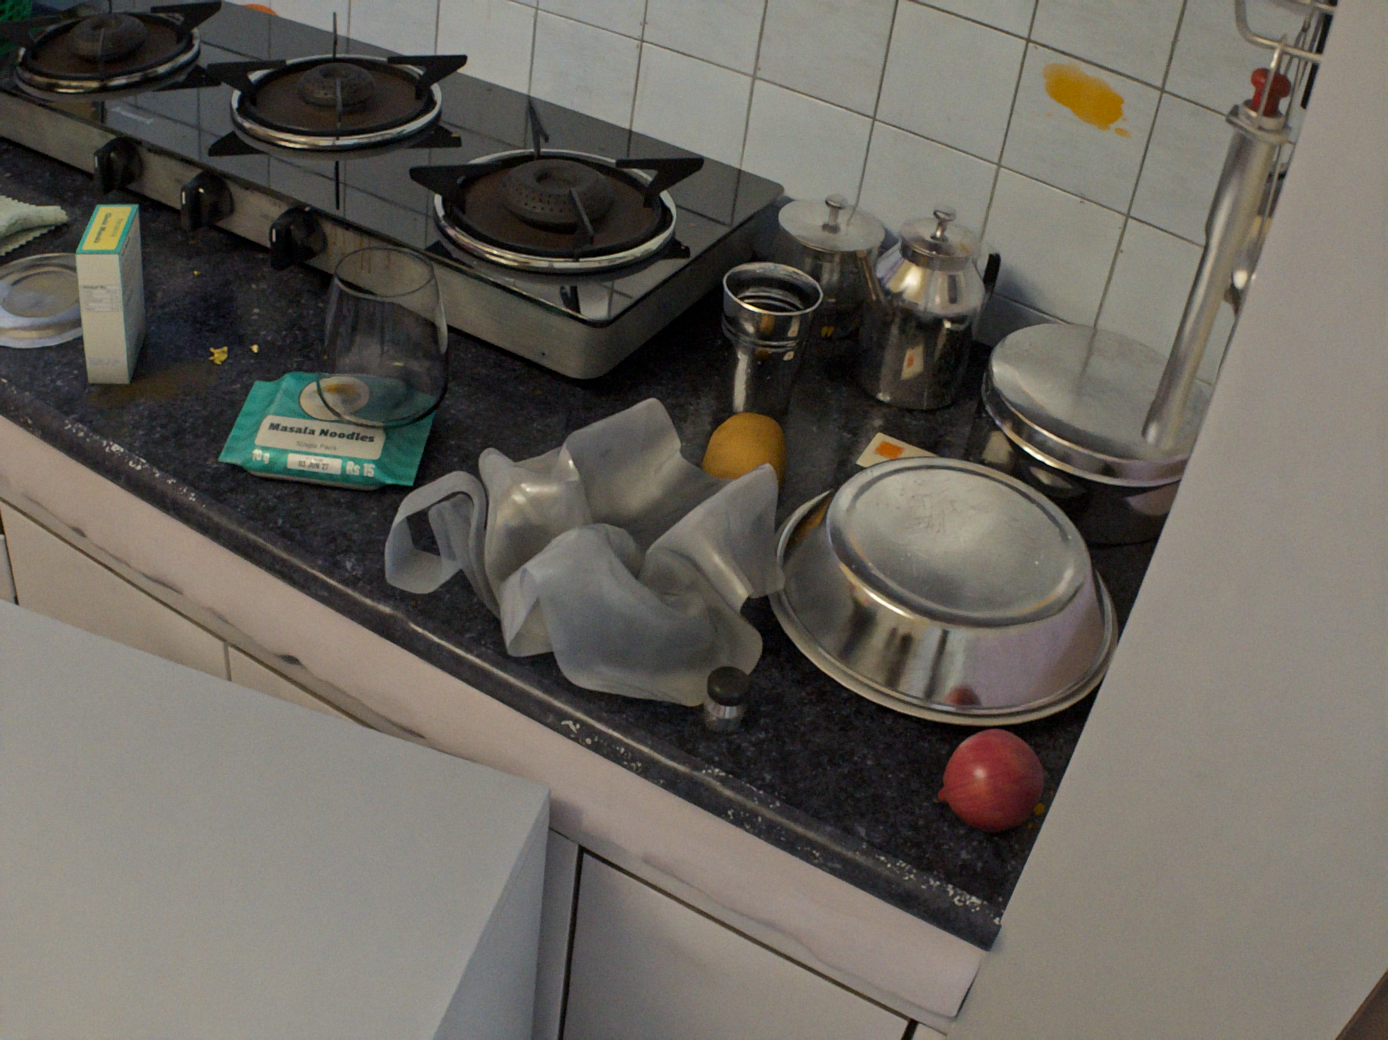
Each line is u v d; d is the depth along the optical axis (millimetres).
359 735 938
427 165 1126
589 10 1302
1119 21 1075
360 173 1201
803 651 942
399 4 1399
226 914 821
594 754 934
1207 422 616
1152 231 1151
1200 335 695
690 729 910
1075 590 945
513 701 928
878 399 1194
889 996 917
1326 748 663
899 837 865
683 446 1118
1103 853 764
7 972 763
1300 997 745
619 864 982
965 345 1167
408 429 1070
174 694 940
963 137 1192
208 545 1034
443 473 1062
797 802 877
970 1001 875
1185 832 730
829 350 1240
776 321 1094
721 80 1275
